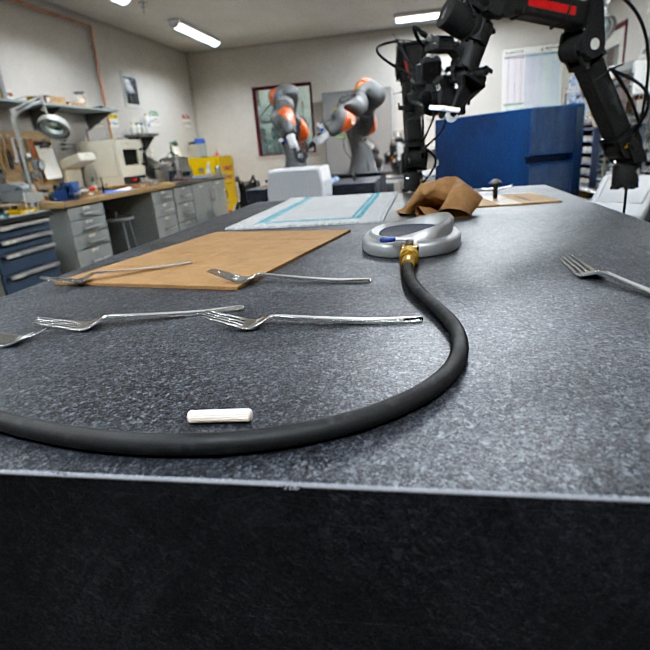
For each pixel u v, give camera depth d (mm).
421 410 317
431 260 710
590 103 1251
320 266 726
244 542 274
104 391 379
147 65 6361
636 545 235
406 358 395
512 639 265
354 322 477
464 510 245
